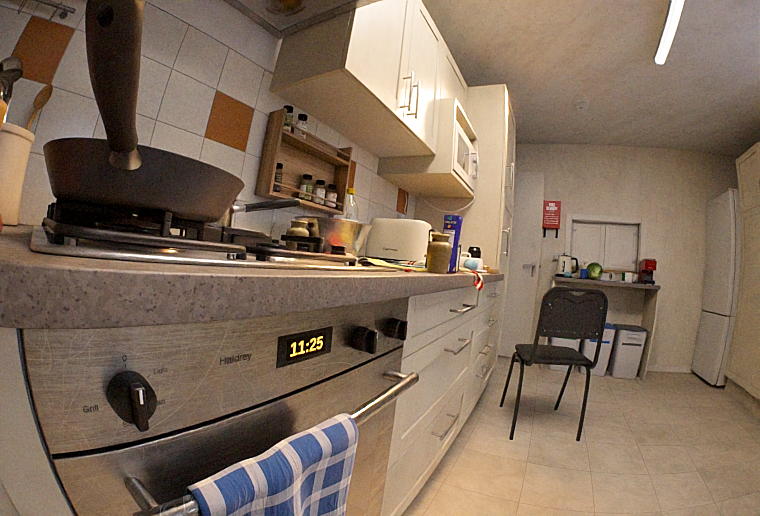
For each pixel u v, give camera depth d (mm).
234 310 236
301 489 260
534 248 3034
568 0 1223
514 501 932
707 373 1768
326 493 302
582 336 1388
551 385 2239
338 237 880
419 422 768
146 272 172
